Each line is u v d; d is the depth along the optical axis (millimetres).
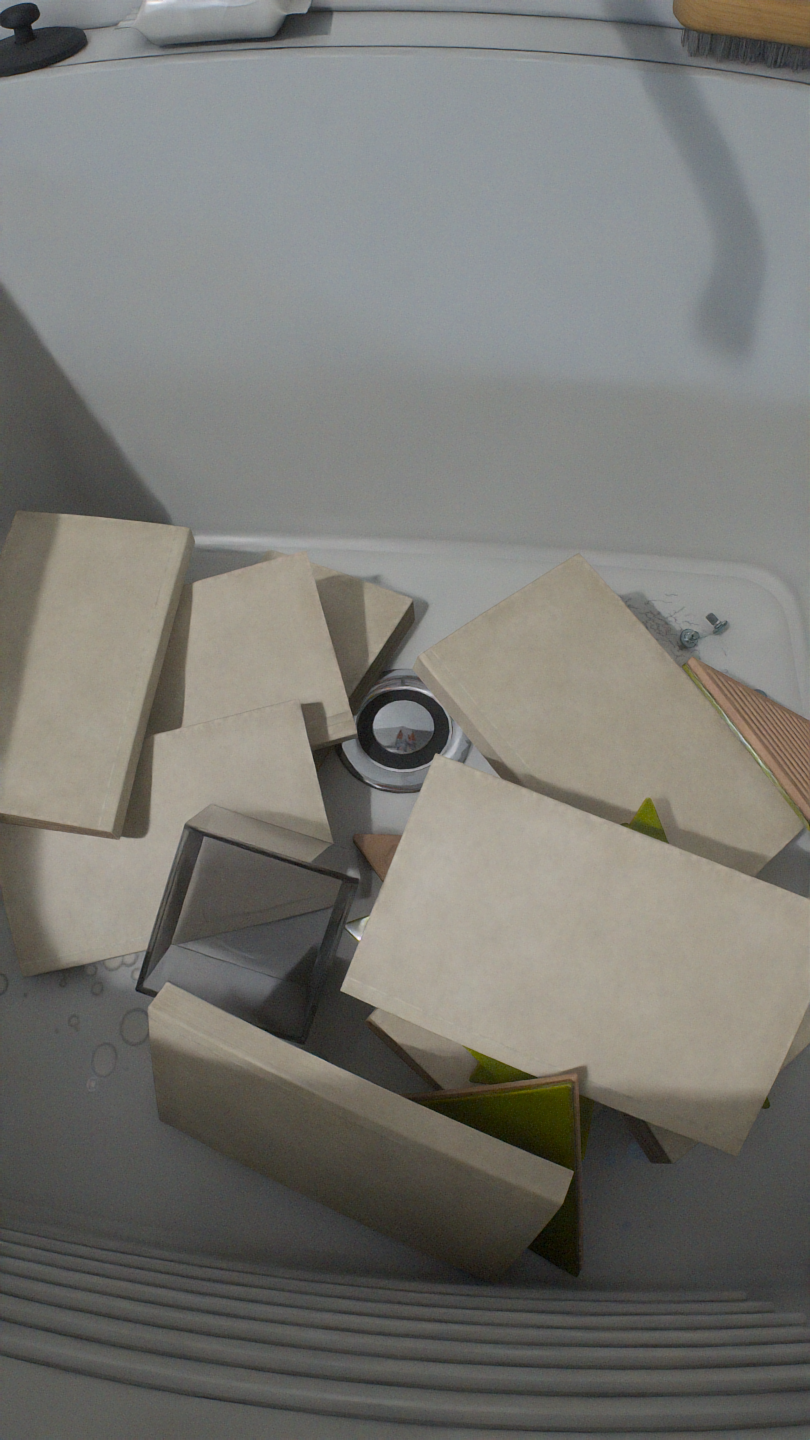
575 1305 300
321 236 417
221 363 487
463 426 510
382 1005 361
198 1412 153
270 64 345
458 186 389
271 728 456
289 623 487
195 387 502
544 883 351
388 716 526
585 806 397
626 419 492
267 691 481
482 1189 316
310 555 593
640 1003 337
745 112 338
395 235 414
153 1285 281
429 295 441
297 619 487
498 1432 157
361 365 481
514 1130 350
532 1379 189
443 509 566
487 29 355
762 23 314
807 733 481
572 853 350
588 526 565
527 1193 306
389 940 362
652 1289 360
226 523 594
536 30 355
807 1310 293
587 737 409
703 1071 329
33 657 454
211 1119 379
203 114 366
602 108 348
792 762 430
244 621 487
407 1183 337
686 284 417
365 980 363
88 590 469
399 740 517
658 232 395
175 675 482
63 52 356
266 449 538
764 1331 241
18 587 471
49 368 495
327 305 451
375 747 519
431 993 357
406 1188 340
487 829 358
